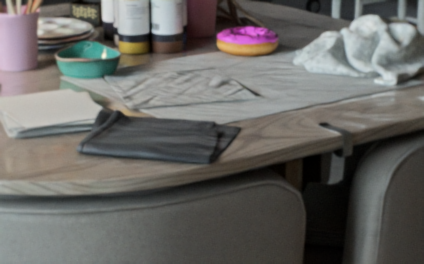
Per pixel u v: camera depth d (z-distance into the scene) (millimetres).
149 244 1330
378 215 1544
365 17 1855
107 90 1666
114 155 1356
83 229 1301
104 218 1304
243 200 1390
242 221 1398
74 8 2136
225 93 1637
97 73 1722
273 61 1850
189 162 1338
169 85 1681
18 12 1781
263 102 1601
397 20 4233
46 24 1960
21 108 1515
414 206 1578
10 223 1299
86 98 1567
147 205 1315
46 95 1582
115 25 1956
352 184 1576
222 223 1379
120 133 1425
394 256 1585
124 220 1310
